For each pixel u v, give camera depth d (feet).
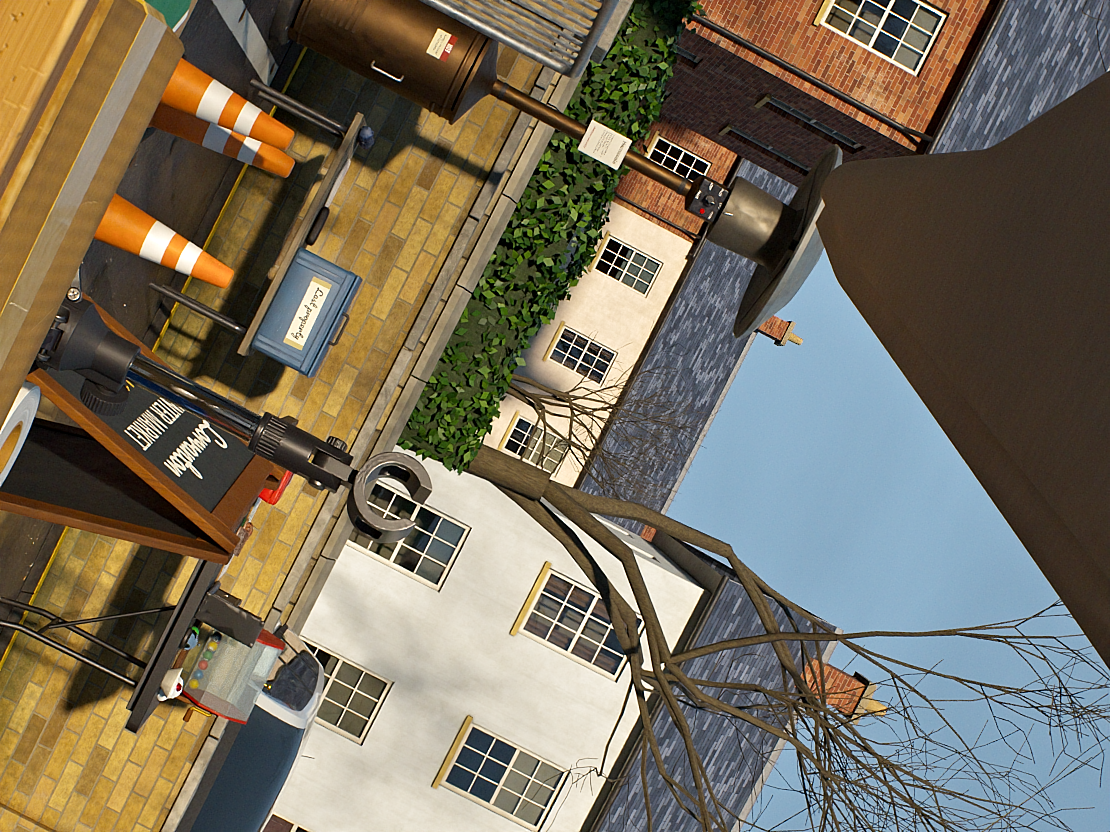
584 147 24.593
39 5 1.815
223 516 11.613
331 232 27.459
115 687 27.823
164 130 19.317
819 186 24.912
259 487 12.459
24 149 1.869
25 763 27.861
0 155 1.825
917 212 0.204
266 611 27.813
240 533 23.443
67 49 1.839
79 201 2.400
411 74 24.086
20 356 2.517
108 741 27.876
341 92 27.322
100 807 27.941
